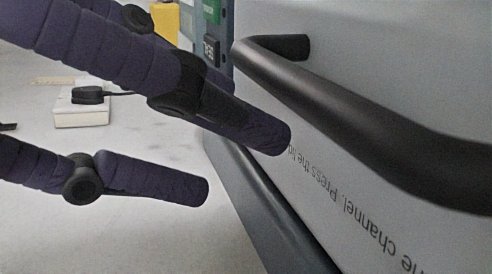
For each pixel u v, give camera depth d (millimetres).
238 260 369
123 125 681
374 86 106
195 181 162
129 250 376
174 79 100
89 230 404
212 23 266
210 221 424
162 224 417
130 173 143
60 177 132
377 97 105
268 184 202
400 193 100
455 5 84
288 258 166
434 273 91
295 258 160
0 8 79
